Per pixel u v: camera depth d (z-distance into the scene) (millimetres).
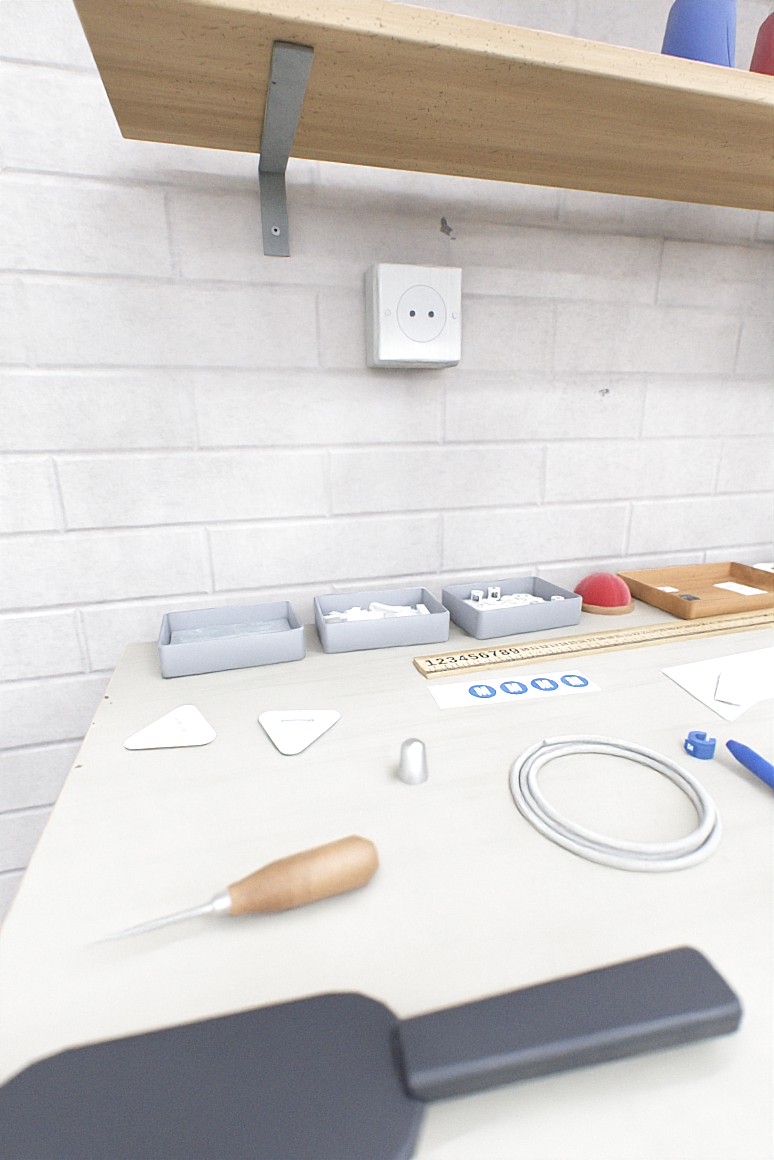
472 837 275
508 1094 171
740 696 403
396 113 405
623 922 228
